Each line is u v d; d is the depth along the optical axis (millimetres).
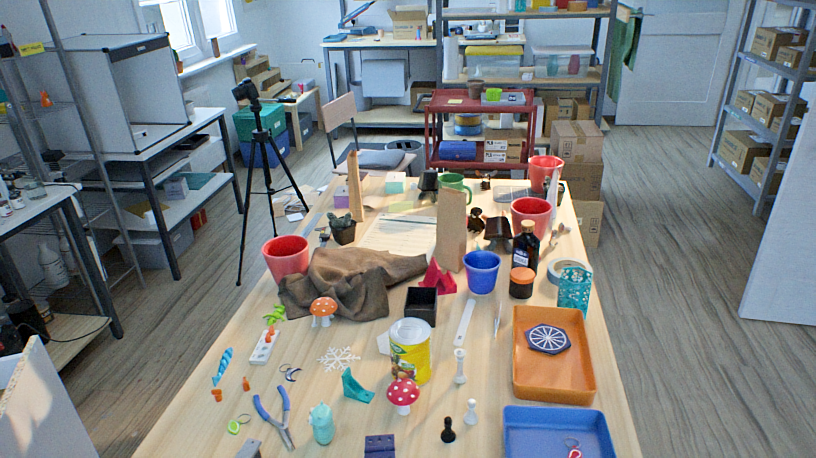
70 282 2858
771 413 1955
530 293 1149
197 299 2748
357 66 5369
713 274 2778
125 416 2058
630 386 2100
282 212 3583
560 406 880
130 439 1958
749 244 3036
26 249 2589
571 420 833
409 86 5389
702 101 4868
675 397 2041
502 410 827
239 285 2840
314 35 5282
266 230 3413
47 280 2567
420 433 841
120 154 2581
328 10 5143
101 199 3076
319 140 5027
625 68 4840
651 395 2054
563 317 1062
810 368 2151
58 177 2376
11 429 1039
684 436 1879
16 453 1039
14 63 2424
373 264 1244
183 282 2898
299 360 1003
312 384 946
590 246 3066
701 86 4808
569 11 2911
